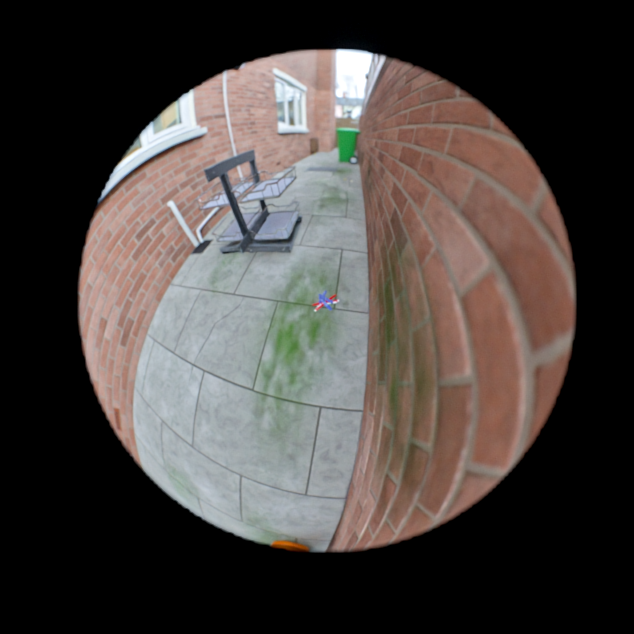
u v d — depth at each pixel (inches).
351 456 15.88
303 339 25.94
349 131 77.30
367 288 31.75
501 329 3.34
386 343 17.02
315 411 19.89
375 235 29.74
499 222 3.20
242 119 30.46
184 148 17.29
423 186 9.68
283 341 25.58
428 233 9.81
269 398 20.56
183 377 20.17
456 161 4.79
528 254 1.98
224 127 25.79
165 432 12.13
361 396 21.11
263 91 24.14
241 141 39.47
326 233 41.59
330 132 132.60
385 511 3.54
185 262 36.94
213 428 16.27
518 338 2.44
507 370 2.57
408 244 13.69
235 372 22.28
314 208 50.21
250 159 24.58
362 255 37.09
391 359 14.48
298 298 30.14
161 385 17.88
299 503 10.08
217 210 45.92
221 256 37.26
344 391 21.57
